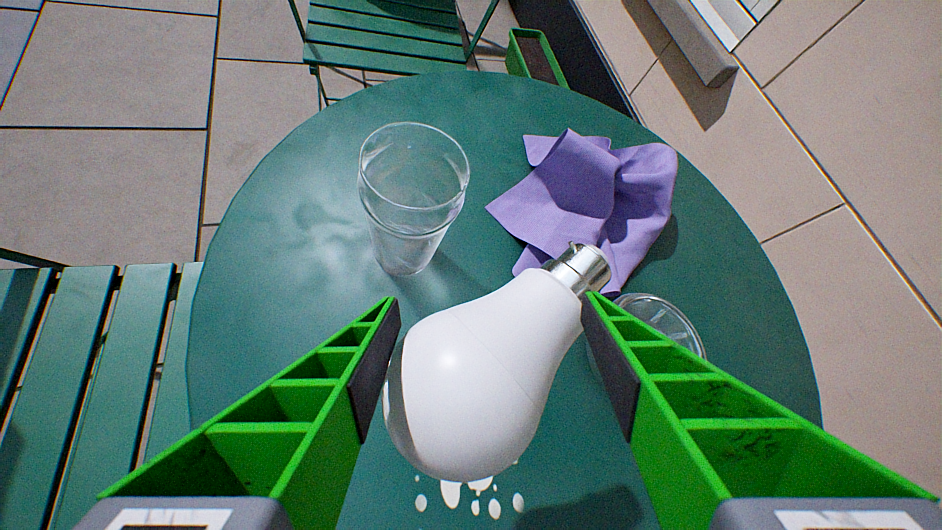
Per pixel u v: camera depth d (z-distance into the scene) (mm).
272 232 293
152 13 1274
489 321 120
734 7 914
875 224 658
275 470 75
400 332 282
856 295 694
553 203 371
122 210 950
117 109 1076
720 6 947
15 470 379
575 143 319
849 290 703
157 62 1186
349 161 342
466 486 246
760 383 344
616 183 366
